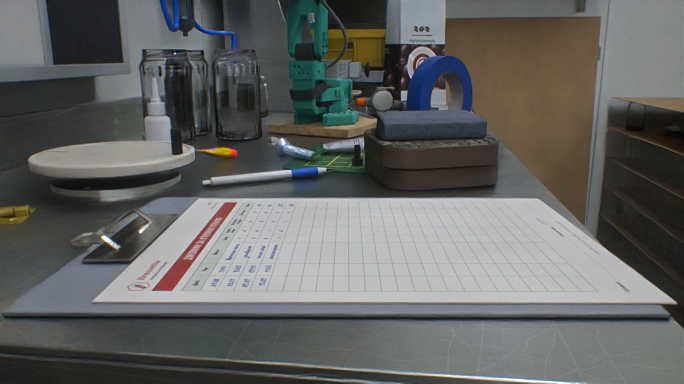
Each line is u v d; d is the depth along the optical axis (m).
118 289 0.299
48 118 0.697
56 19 0.651
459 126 0.539
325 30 0.851
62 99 0.749
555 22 2.507
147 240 0.372
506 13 2.541
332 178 0.586
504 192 0.525
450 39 2.580
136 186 0.526
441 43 1.427
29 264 0.347
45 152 0.568
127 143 0.628
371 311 0.275
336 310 0.276
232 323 0.270
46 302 0.286
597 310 0.276
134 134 0.912
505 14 2.543
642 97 2.518
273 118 1.145
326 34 0.848
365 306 0.281
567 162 2.599
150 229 0.395
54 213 0.459
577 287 0.300
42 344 0.250
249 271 0.323
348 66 1.443
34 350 0.249
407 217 0.430
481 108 2.611
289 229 0.401
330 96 0.913
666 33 2.474
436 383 0.227
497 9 2.543
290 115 1.201
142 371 0.244
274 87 1.266
